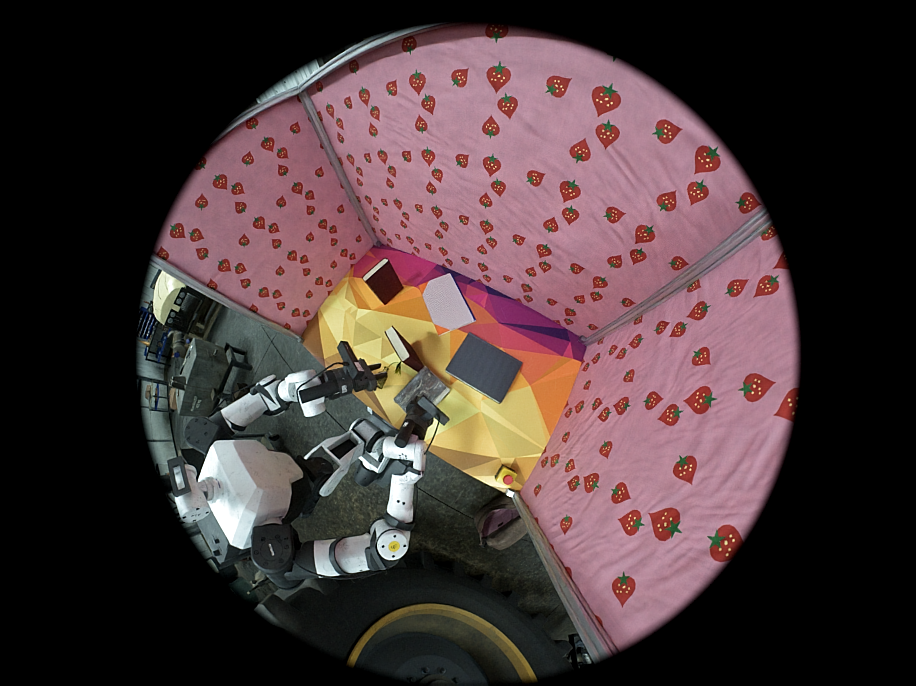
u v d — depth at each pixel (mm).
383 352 835
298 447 1313
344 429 1392
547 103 158
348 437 742
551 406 761
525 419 749
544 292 738
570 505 365
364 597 423
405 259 993
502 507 1025
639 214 263
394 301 911
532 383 791
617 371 503
